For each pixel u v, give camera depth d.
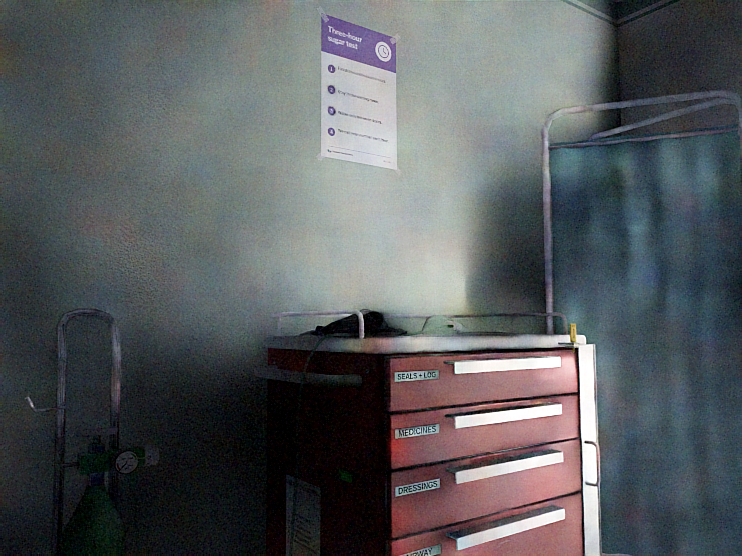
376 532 1.185
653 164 1.940
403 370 1.221
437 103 2.076
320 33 1.818
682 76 2.500
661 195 1.922
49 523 1.327
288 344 1.480
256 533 1.601
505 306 2.207
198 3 1.602
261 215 1.668
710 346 1.846
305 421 1.423
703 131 1.894
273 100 1.713
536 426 1.440
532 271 2.305
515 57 2.328
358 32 1.899
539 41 2.418
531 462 1.372
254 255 1.649
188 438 1.514
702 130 1.898
